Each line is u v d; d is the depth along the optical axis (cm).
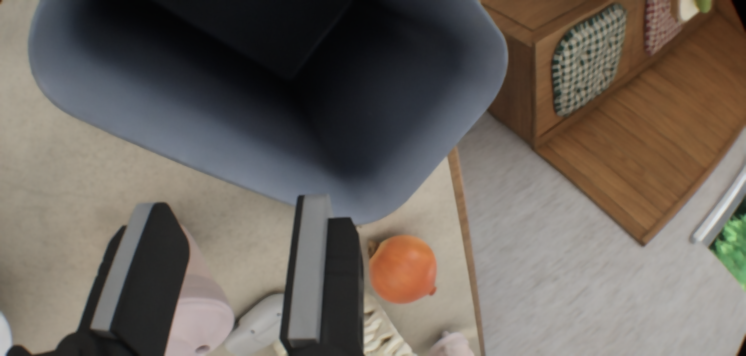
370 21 30.3
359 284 9.1
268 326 46.7
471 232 139.6
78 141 27.8
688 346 97.1
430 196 52.6
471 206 145.6
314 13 31.1
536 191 142.4
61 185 28.8
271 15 29.6
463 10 20.4
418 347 80.6
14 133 24.5
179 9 26.0
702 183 122.2
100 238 33.4
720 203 115.1
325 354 7.3
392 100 27.3
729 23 164.9
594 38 124.6
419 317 72.2
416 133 25.9
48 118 25.5
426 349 83.4
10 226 27.8
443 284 68.9
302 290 8.4
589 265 121.8
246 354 49.1
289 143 23.6
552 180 143.2
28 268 30.8
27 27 21.2
